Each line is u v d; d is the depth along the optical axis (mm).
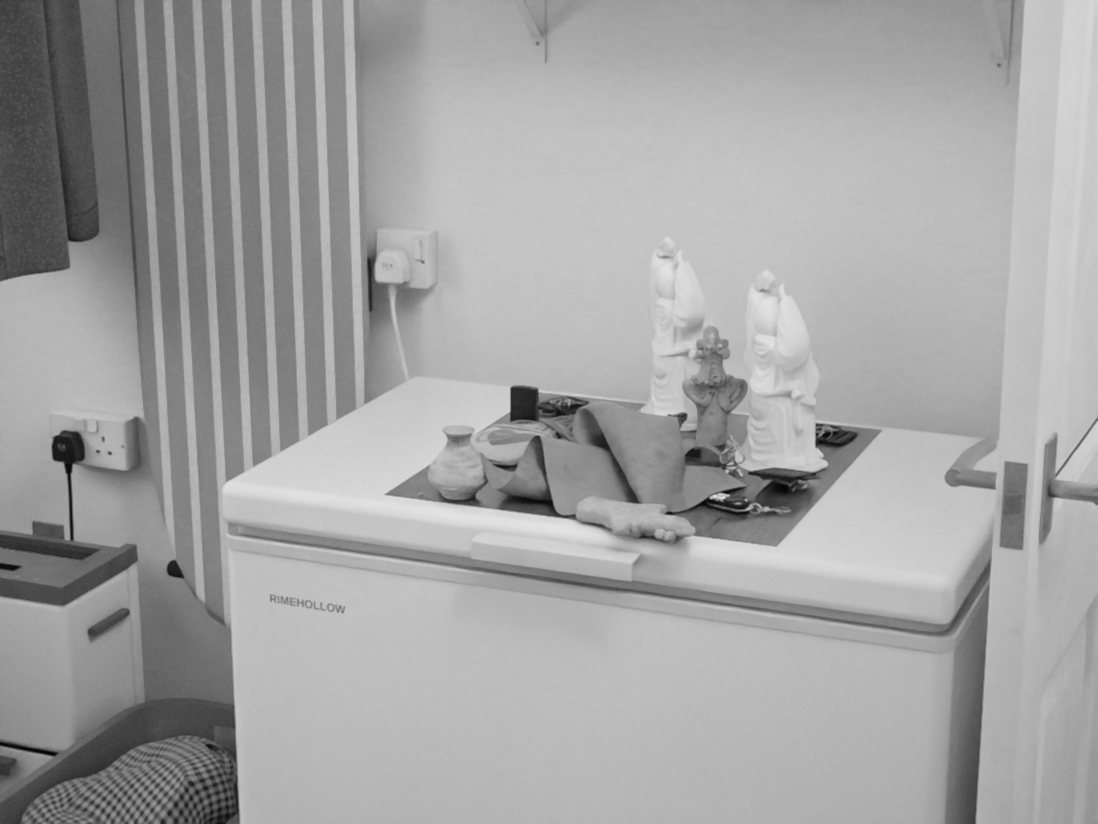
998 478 2037
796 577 2429
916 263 2989
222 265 3314
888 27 2919
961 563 2423
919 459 2782
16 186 3227
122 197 3452
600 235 3157
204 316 3351
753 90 3013
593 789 2607
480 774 2663
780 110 3006
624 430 2608
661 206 3109
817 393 3093
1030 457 2019
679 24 3029
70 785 3194
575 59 3101
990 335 2975
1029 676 2114
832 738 2469
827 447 2829
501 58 3144
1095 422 2373
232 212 3281
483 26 3141
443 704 2657
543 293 3215
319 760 2749
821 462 2740
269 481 2698
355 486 2678
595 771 2599
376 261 3227
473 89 3173
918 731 2426
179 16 3225
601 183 3135
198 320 3357
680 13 3024
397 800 2720
